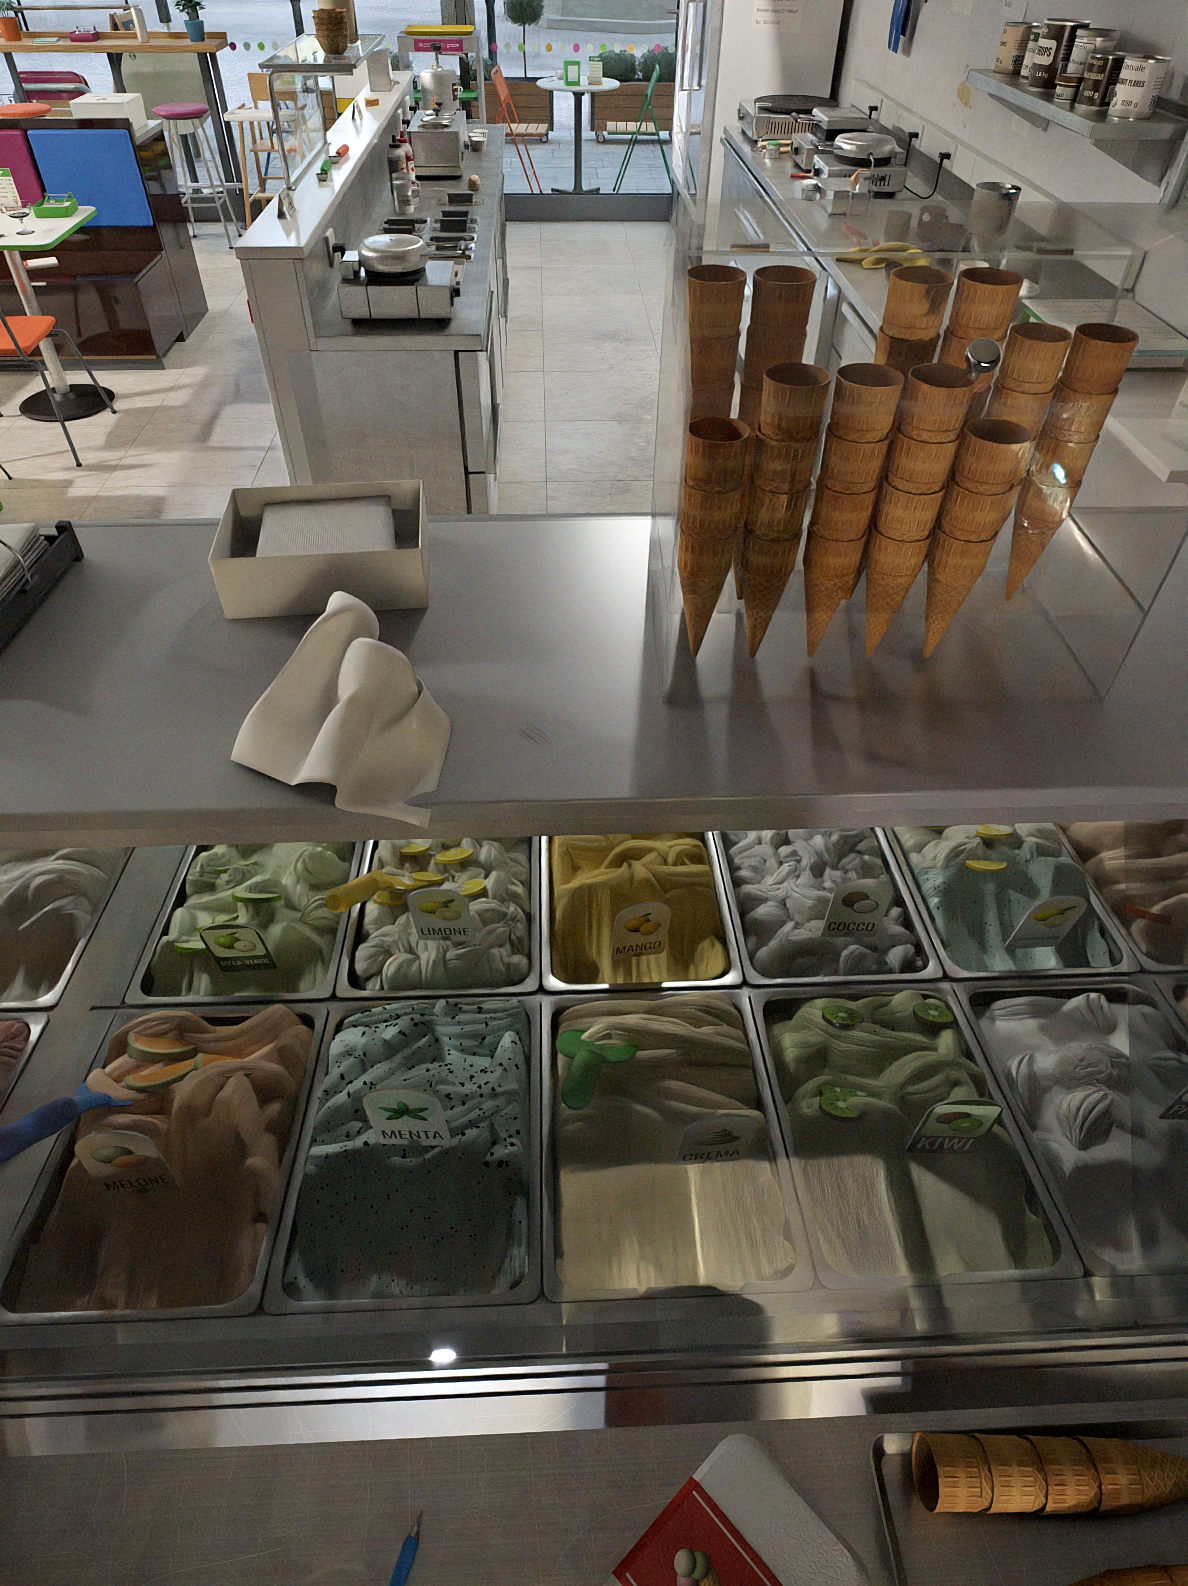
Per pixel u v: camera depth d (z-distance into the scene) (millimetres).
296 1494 676
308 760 673
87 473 3863
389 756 720
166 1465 688
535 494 3765
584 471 3916
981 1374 717
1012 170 3165
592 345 4980
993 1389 718
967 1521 665
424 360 2563
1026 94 2567
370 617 736
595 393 4513
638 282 5775
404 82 4283
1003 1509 644
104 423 4218
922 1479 675
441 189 3700
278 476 3858
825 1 4685
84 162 4392
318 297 2552
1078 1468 652
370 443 2718
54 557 882
